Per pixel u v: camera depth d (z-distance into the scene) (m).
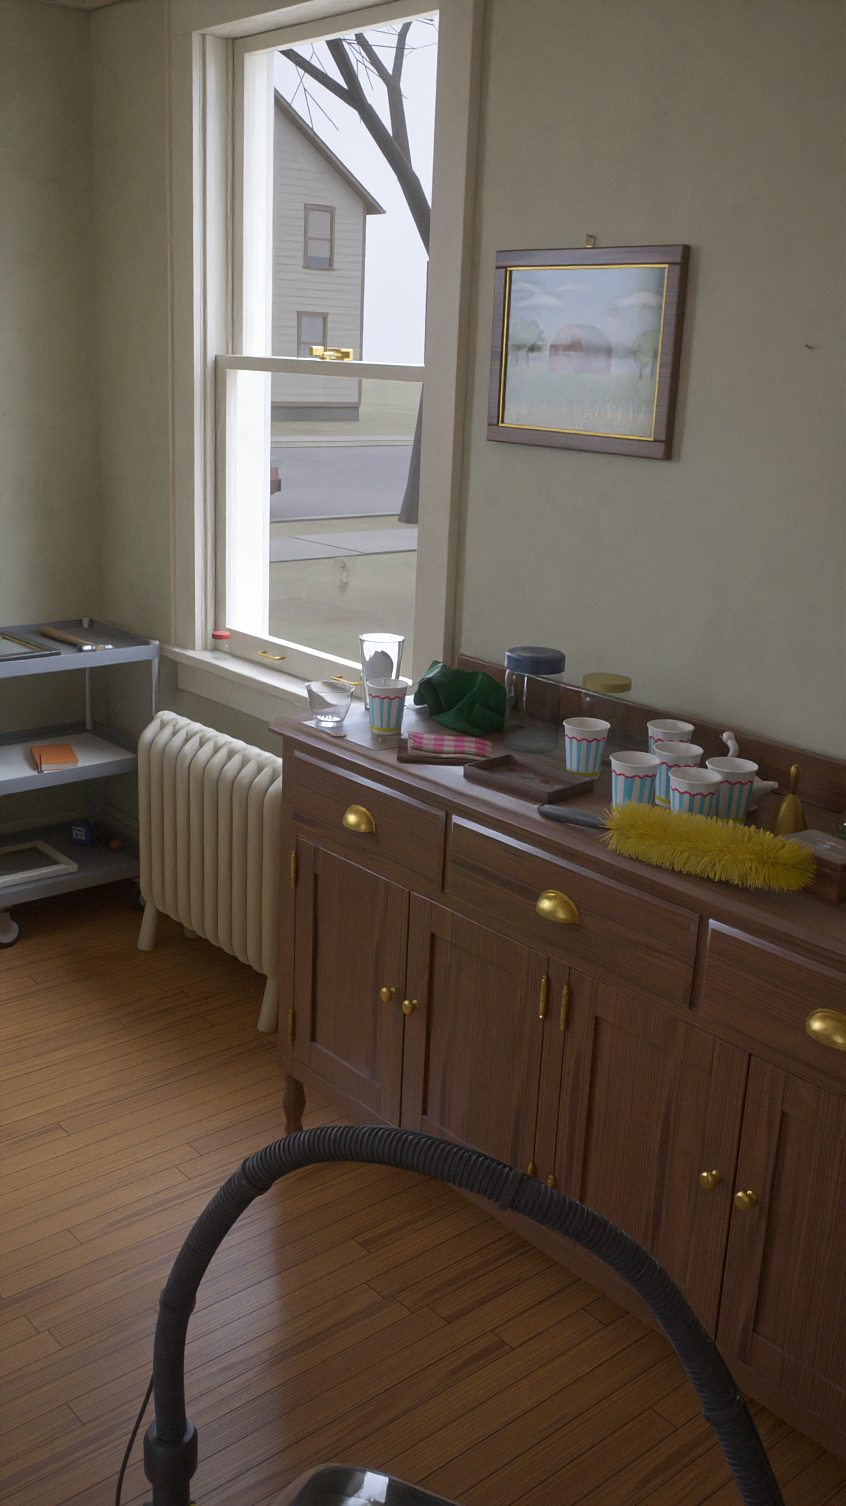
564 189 2.539
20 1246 2.508
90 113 3.756
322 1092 2.745
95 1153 2.802
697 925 1.932
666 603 2.508
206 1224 1.317
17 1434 2.080
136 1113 2.952
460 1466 2.055
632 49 2.376
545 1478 2.040
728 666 2.425
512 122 2.609
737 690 2.418
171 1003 3.446
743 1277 1.975
